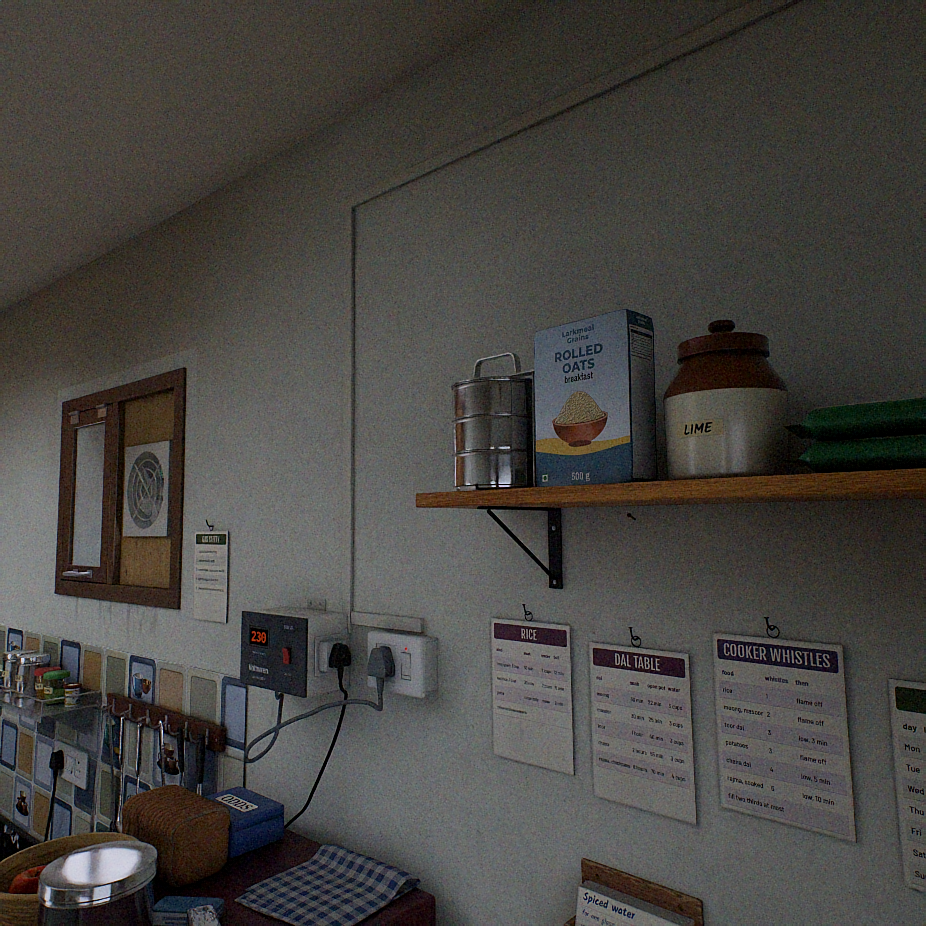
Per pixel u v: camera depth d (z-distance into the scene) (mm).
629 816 992
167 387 1912
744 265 931
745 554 909
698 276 970
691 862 934
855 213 851
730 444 747
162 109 1474
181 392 1862
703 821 926
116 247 2180
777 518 886
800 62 902
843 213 859
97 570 2125
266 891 1156
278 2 1180
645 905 954
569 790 1056
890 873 794
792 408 882
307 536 1498
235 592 1661
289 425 1562
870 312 834
